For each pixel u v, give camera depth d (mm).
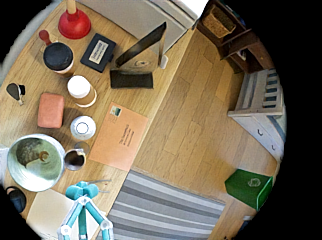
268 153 1950
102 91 386
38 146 319
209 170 1522
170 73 451
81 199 192
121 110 401
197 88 1451
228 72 1604
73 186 211
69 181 362
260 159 1865
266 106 1202
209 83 1504
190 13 251
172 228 1384
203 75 1477
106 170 393
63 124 357
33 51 327
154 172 1311
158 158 1321
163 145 1336
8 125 312
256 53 1142
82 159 295
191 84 1427
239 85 1671
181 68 1388
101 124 387
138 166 1261
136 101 417
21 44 317
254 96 1331
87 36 370
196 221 1484
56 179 278
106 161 391
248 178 1425
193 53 1435
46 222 338
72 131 308
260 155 1860
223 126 1578
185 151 1414
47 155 329
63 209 355
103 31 383
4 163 299
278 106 1017
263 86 1259
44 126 322
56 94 332
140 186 1264
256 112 1229
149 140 1291
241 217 1791
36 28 339
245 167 1739
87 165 377
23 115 325
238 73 1667
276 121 1190
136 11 309
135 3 287
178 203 1396
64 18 316
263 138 1605
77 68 365
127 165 409
